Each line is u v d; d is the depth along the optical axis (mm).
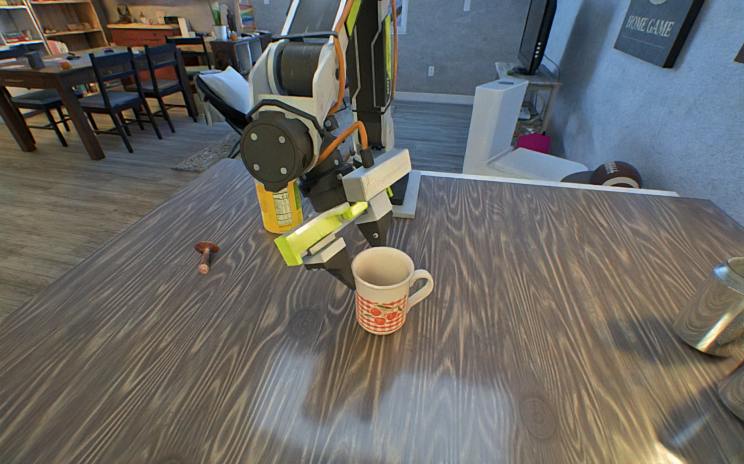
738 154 977
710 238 621
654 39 1431
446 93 4695
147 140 3605
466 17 4150
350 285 408
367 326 439
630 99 1627
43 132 3825
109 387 391
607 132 1815
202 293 512
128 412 368
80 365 414
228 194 763
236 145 3397
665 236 627
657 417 361
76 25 4712
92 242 2136
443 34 4310
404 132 3779
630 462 327
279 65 351
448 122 4061
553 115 2841
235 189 782
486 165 2083
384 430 352
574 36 2600
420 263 567
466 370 407
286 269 556
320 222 377
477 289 517
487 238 624
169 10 4994
